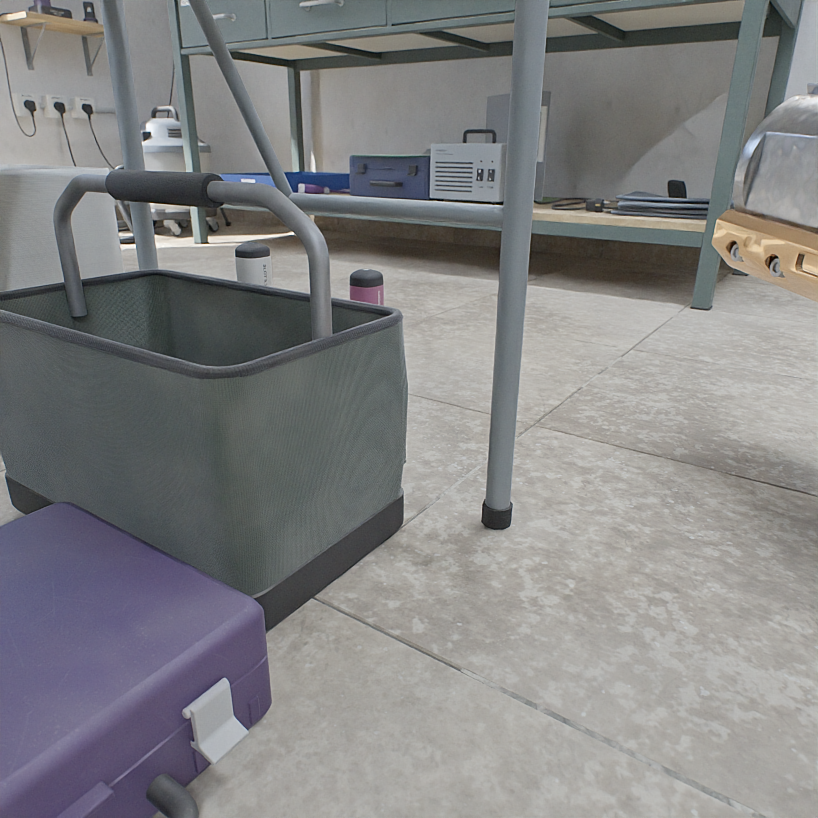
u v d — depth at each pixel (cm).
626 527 65.3
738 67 136.7
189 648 36.7
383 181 208.9
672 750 41.0
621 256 225.9
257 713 41.7
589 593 55.5
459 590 55.7
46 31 260.3
